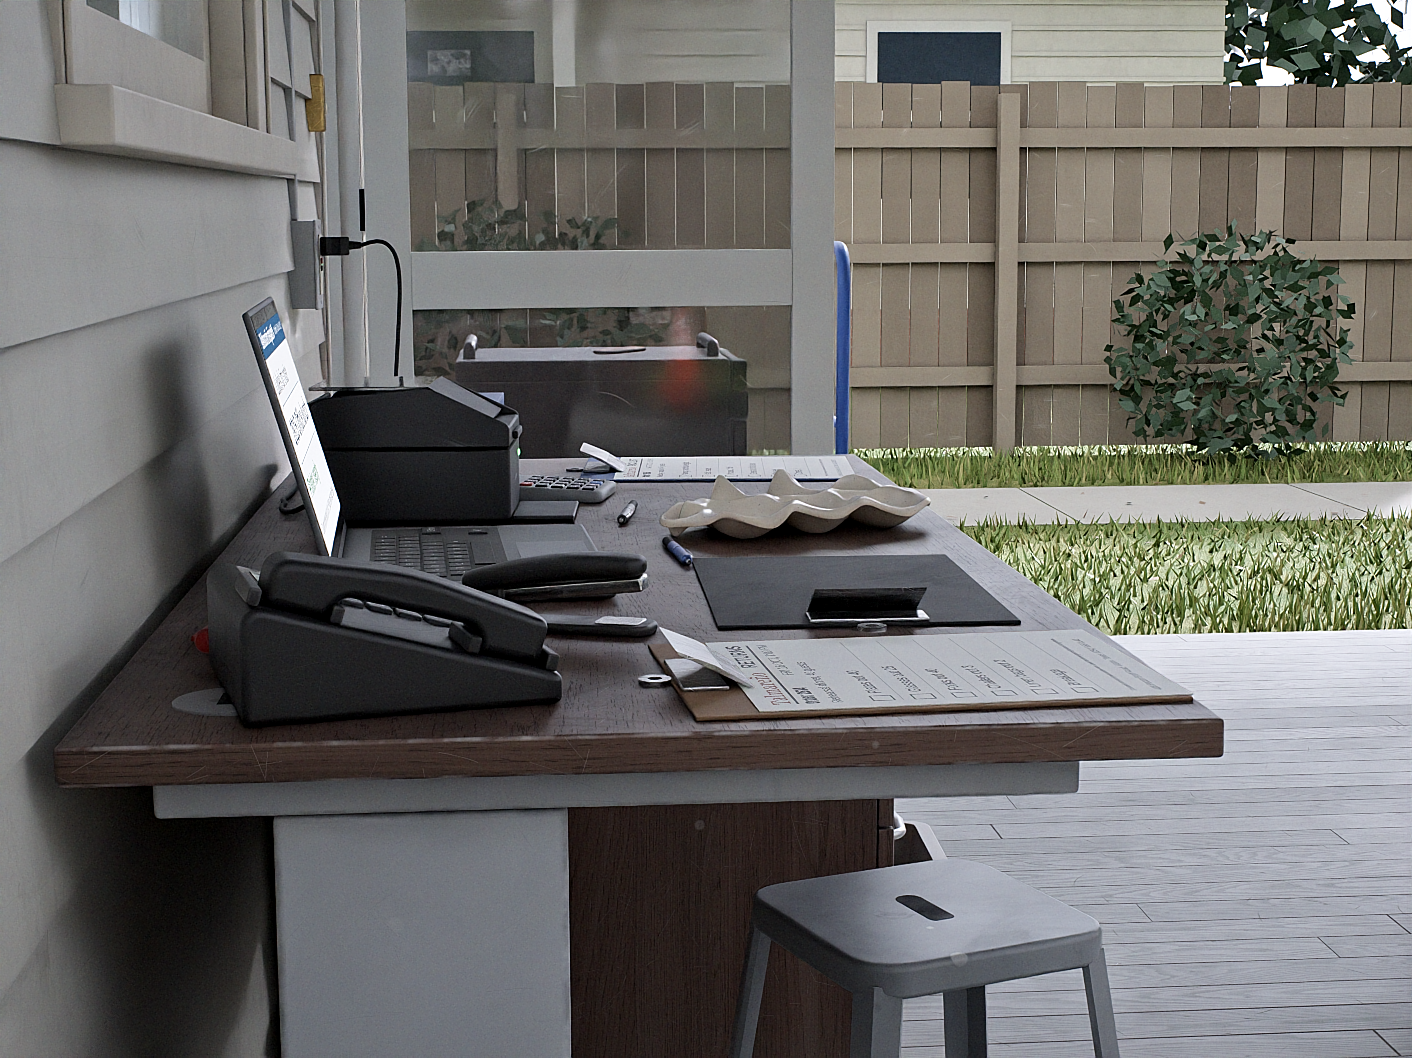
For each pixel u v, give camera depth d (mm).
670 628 1618
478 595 1360
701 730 1301
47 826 1308
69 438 1388
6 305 1214
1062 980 2982
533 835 1339
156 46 2025
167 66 2088
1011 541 7890
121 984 1514
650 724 1317
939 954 1733
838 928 1797
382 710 1334
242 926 2196
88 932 1430
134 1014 1593
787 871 2398
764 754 1303
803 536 2070
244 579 1331
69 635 1375
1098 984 1794
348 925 1337
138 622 1606
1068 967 1776
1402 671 4953
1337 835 3664
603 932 2390
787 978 2416
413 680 1338
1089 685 1402
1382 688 4779
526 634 1367
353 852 1331
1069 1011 2867
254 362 2360
